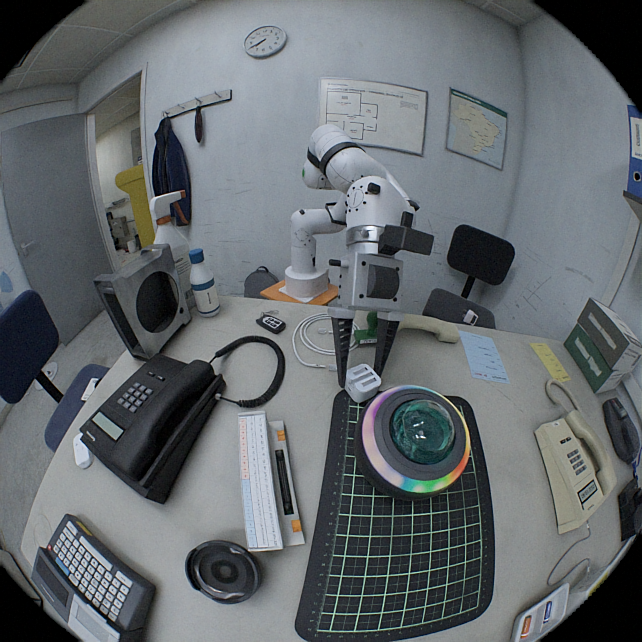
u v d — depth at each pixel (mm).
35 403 740
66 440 186
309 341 410
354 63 617
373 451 190
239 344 397
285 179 1132
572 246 486
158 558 113
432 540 146
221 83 736
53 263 1012
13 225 491
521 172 731
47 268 957
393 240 212
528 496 148
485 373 347
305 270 693
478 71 425
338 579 123
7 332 253
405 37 418
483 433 252
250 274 1438
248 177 1143
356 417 290
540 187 614
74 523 85
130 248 3062
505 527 128
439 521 163
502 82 403
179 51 509
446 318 968
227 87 758
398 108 754
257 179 1147
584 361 304
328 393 326
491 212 983
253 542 132
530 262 812
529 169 654
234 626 64
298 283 699
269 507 162
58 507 95
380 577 120
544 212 636
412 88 649
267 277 1408
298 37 519
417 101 698
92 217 1314
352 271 274
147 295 362
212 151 1041
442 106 678
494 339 428
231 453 243
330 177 310
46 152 511
